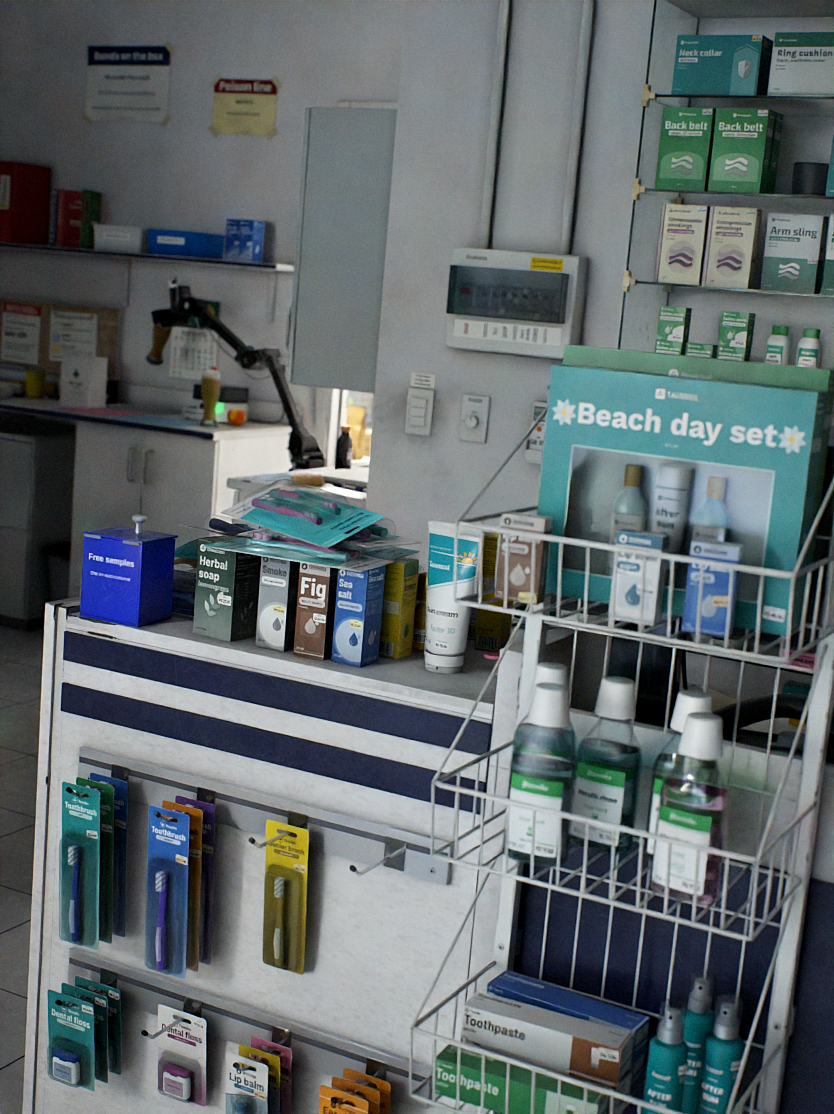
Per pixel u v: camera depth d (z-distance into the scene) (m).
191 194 6.308
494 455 4.000
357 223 4.149
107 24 6.406
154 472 5.827
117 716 2.013
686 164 3.388
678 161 3.397
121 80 6.401
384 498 4.163
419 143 4.001
